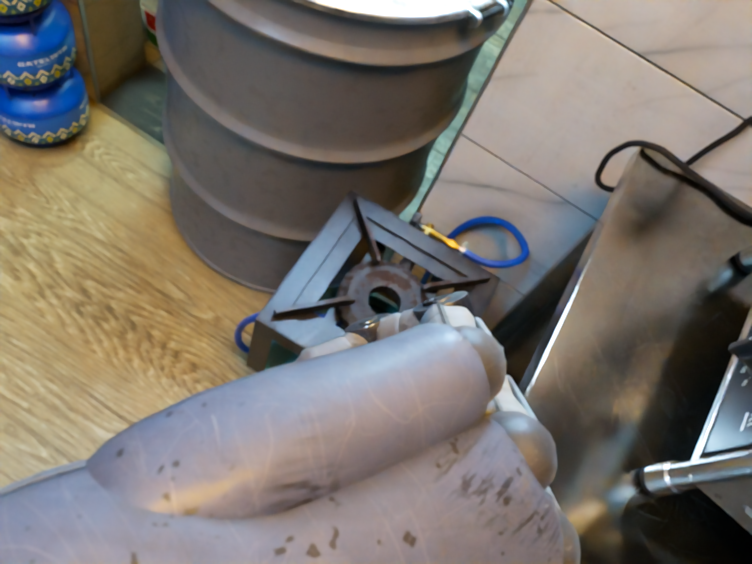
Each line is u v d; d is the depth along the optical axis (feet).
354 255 5.009
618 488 2.046
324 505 0.288
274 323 3.217
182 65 3.648
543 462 0.360
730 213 2.820
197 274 5.145
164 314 4.914
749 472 1.680
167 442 0.274
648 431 2.176
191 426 0.281
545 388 2.156
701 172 3.161
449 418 0.324
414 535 0.297
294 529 0.277
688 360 2.366
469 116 3.648
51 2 4.336
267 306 3.252
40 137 5.082
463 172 3.996
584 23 2.935
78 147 5.435
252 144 3.726
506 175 3.831
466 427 0.338
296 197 4.078
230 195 4.251
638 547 1.967
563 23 2.980
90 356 4.623
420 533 0.298
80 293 4.828
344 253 3.544
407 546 0.294
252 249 4.710
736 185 3.114
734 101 2.835
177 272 5.110
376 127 3.579
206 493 0.265
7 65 4.420
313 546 0.276
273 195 4.089
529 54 3.183
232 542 0.262
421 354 0.328
